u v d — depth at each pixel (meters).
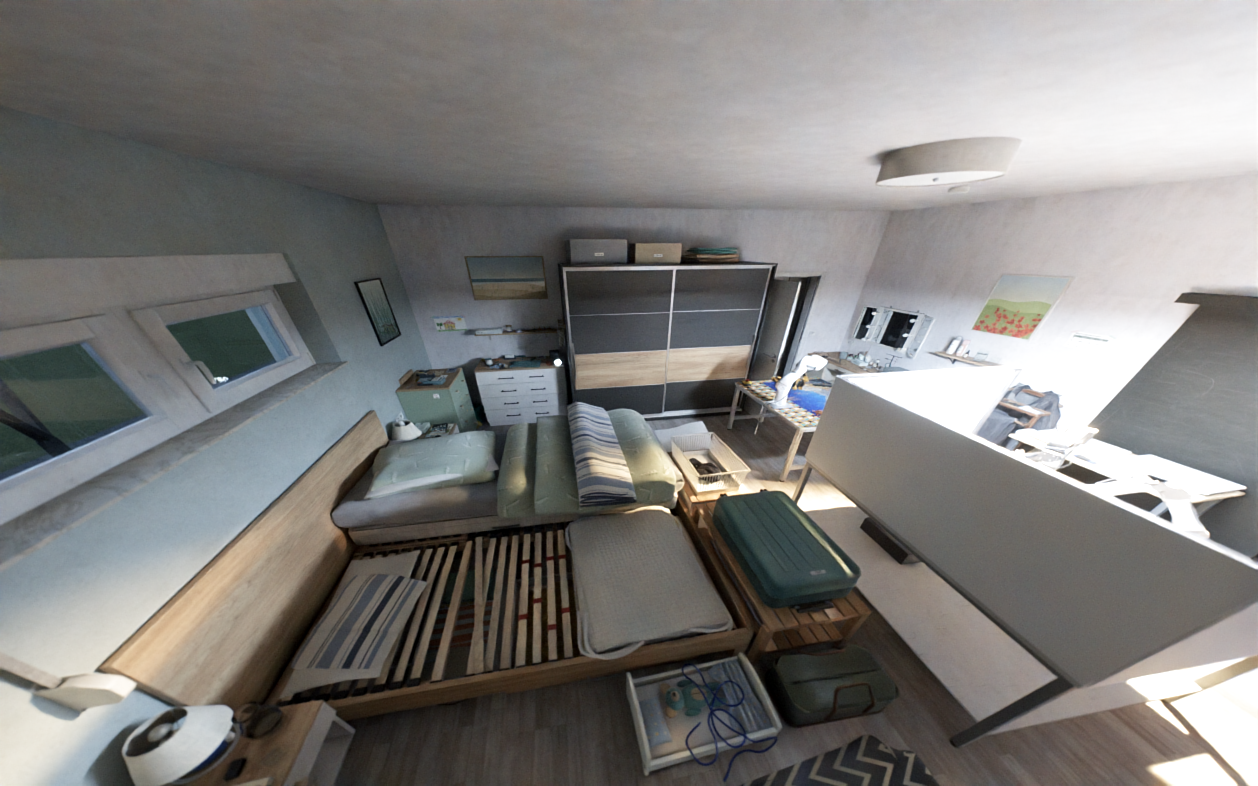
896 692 1.522
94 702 0.968
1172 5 0.580
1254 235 1.964
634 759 1.462
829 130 1.197
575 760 1.459
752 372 4.305
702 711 1.519
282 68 0.773
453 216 3.310
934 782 1.394
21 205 0.984
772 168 1.773
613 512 2.398
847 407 1.863
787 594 1.588
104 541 1.074
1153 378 2.308
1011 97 0.936
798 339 4.741
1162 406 2.286
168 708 1.185
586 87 0.870
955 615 1.833
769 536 1.809
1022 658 1.641
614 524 2.226
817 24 0.626
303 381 2.031
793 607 1.667
